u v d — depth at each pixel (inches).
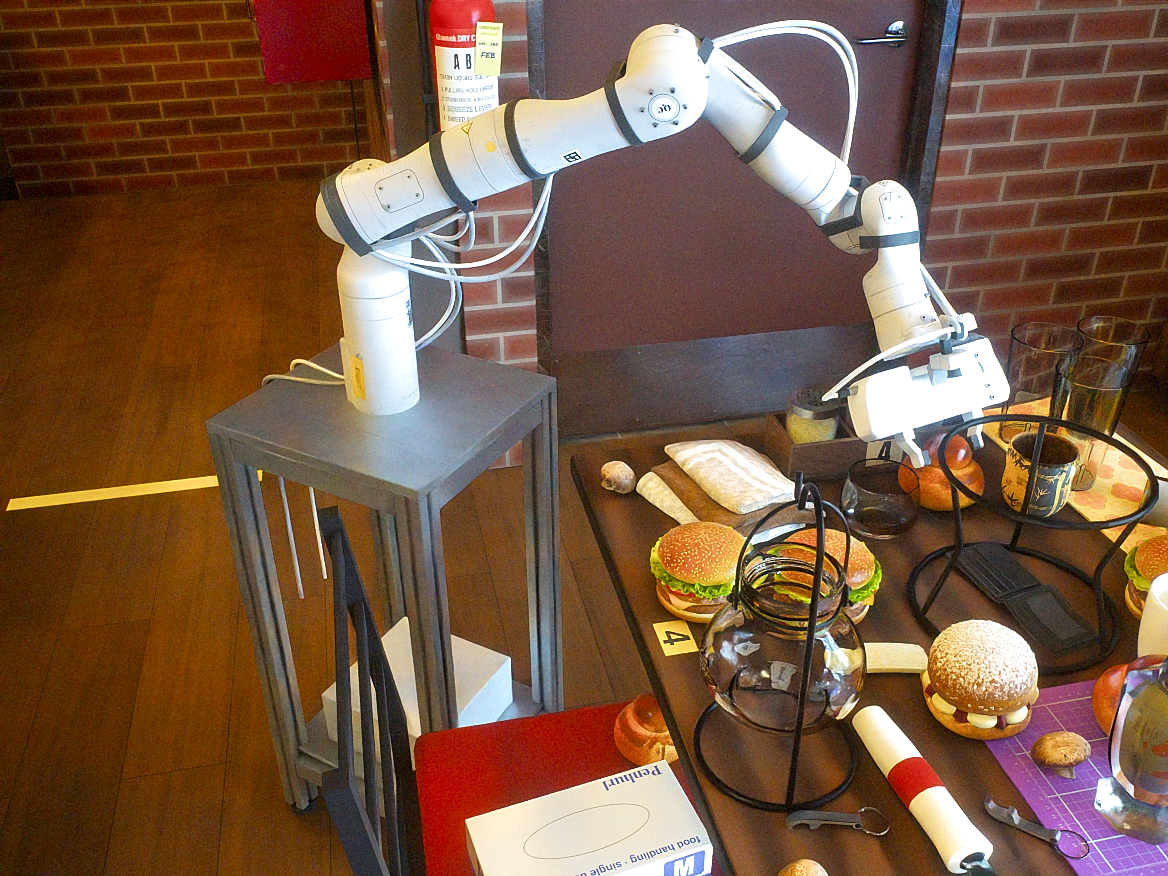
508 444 59.78
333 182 52.63
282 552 98.94
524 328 103.61
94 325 140.34
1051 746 37.97
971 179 105.81
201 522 103.00
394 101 91.20
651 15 95.13
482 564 97.29
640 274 107.33
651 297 108.85
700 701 41.78
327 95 184.32
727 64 47.77
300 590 71.16
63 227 171.16
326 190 52.70
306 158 188.76
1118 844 36.00
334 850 71.40
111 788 75.88
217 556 98.48
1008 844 36.12
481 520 103.06
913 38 101.22
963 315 50.09
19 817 73.80
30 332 138.65
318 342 135.78
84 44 172.70
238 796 75.23
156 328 139.48
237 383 126.67
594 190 102.01
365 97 175.93
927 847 36.04
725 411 117.54
